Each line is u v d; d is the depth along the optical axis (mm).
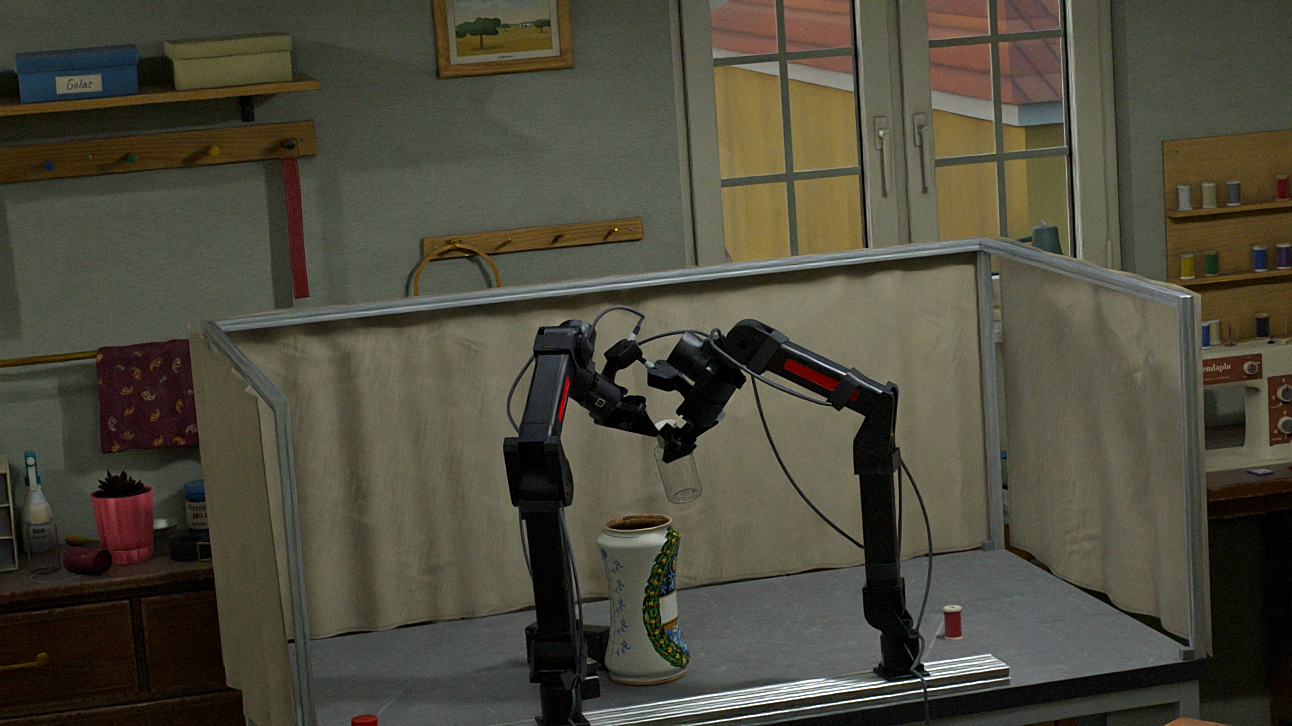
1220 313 6375
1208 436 6317
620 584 4709
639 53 6004
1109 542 5007
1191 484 4605
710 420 4580
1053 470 5195
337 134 5887
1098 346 4974
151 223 5829
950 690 4558
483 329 5158
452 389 5161
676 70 6104
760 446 5337
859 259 5293
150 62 5781
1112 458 4951
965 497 5454
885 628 4529
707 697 4524
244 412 4393
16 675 5521
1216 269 6321
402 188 5934
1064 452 5149
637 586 4699
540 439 4313
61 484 5865
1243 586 6500
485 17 5914
